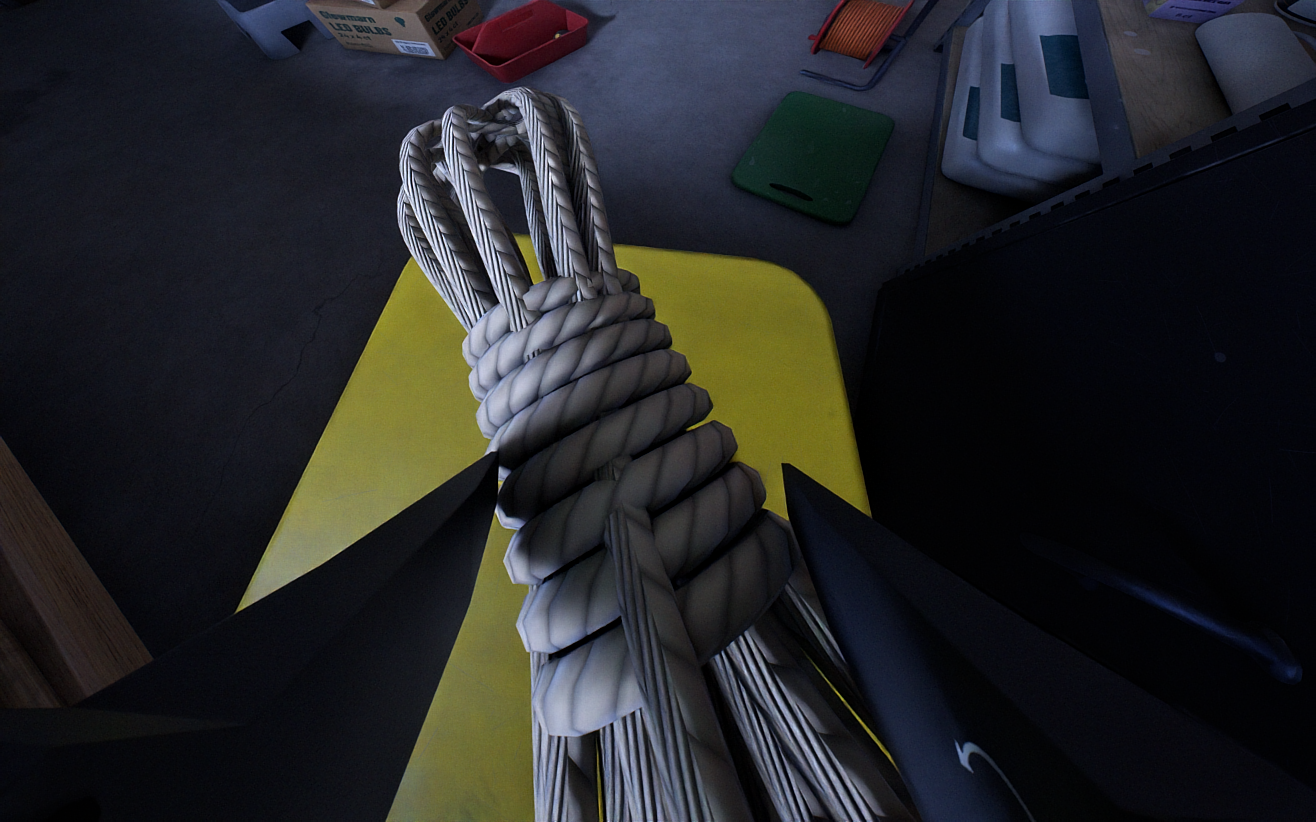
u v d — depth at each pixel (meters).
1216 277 0.282
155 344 0.865
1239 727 0.194
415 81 1.394
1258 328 0.251
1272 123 0.292
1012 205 0.809
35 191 1.203
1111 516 0.278
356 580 0.053
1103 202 0.396
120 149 1.295
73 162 1.274
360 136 1.236
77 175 1.233
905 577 0.054
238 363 0.824
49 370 0.848
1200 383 0.265
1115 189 0.389
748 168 1.001
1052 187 0.742
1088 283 0.372
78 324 0.911
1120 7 0.594
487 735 0.167
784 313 0.264
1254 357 0.247
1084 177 0.672
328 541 0.210
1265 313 0.251
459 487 0.074
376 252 0.965
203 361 0.833
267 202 1.097
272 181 1.146
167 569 0.628
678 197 0.992
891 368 0.620
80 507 0.690
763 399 0.234
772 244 0.891
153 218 1.095
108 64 1.651
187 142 1.289
